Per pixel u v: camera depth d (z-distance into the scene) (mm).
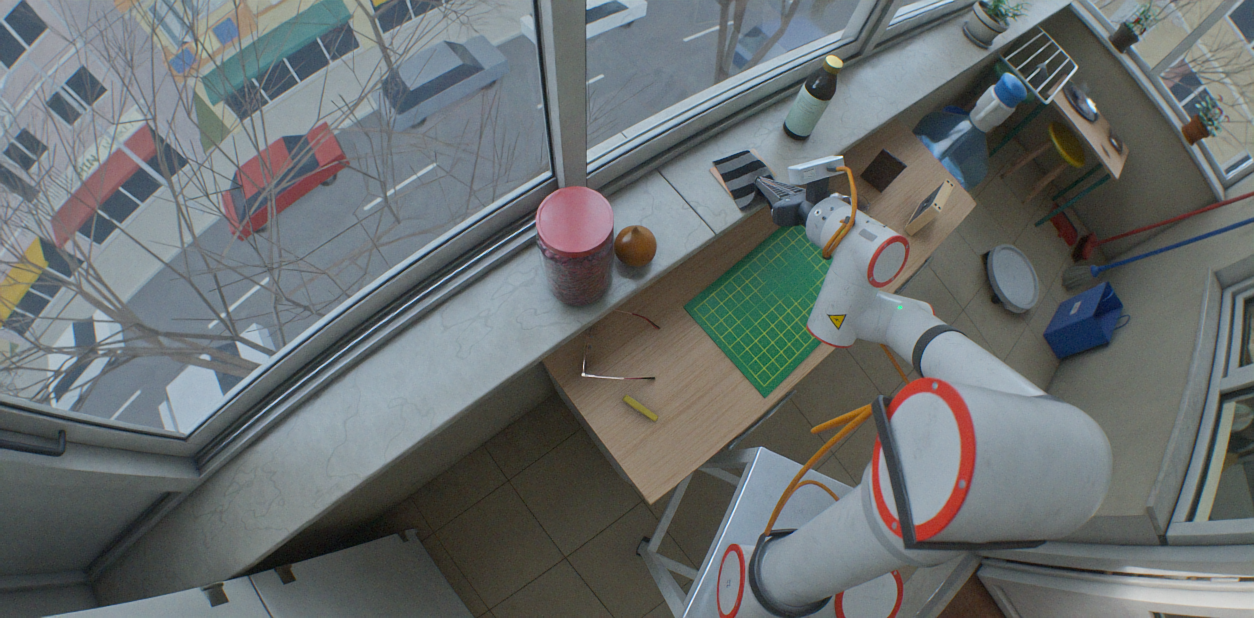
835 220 611
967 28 1100
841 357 1762
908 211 1040
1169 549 698
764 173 831
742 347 902
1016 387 372
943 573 1515
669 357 890
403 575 1123
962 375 444
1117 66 1443
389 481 1152
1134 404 1131
